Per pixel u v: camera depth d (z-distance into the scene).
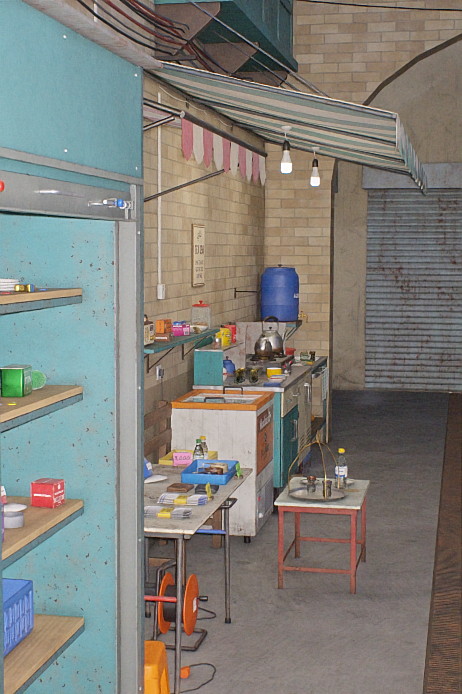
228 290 8.702
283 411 7.351
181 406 6.726
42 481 3.638
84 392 3.726
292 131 7.719
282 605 5.568
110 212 3.393
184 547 5.743
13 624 3.447
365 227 14.008
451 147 13.723
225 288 8.590
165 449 6.644
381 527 7.146
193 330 6.990
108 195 3.370
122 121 3.406
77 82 3.004
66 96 2.923
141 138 3.621
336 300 14.154
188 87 6.383
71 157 2.970
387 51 9.882
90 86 3.109
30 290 3.349
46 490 3.610
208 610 5.461
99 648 3.788
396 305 14.006
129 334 3.645
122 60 3.393
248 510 6.697
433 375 13.975
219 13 6.446
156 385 6.688
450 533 7.008
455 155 13.721
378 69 9.909
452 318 13.883
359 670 4.709
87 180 3.189
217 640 5.064
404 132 6.039
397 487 8.357
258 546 6.675
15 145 2.598
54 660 3.500
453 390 13.944
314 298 10.186
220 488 4.827
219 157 4.243
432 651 4.939
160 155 6.620
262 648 4.965
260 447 6.811
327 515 7.464
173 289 7.037
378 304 14.043
